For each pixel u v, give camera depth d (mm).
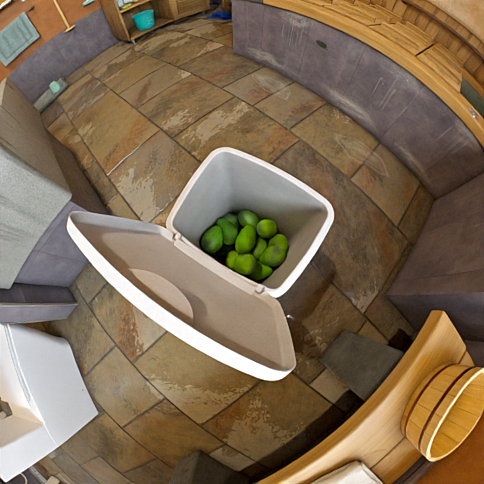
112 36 1194
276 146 924
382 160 921
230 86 1029
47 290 612
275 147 922
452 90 435
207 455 588
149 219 842
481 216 430
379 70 621
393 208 860
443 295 442
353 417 298
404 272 742
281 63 985
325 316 756
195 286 276
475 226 444
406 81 563
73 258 691
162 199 863
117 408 643
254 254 690
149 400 665
